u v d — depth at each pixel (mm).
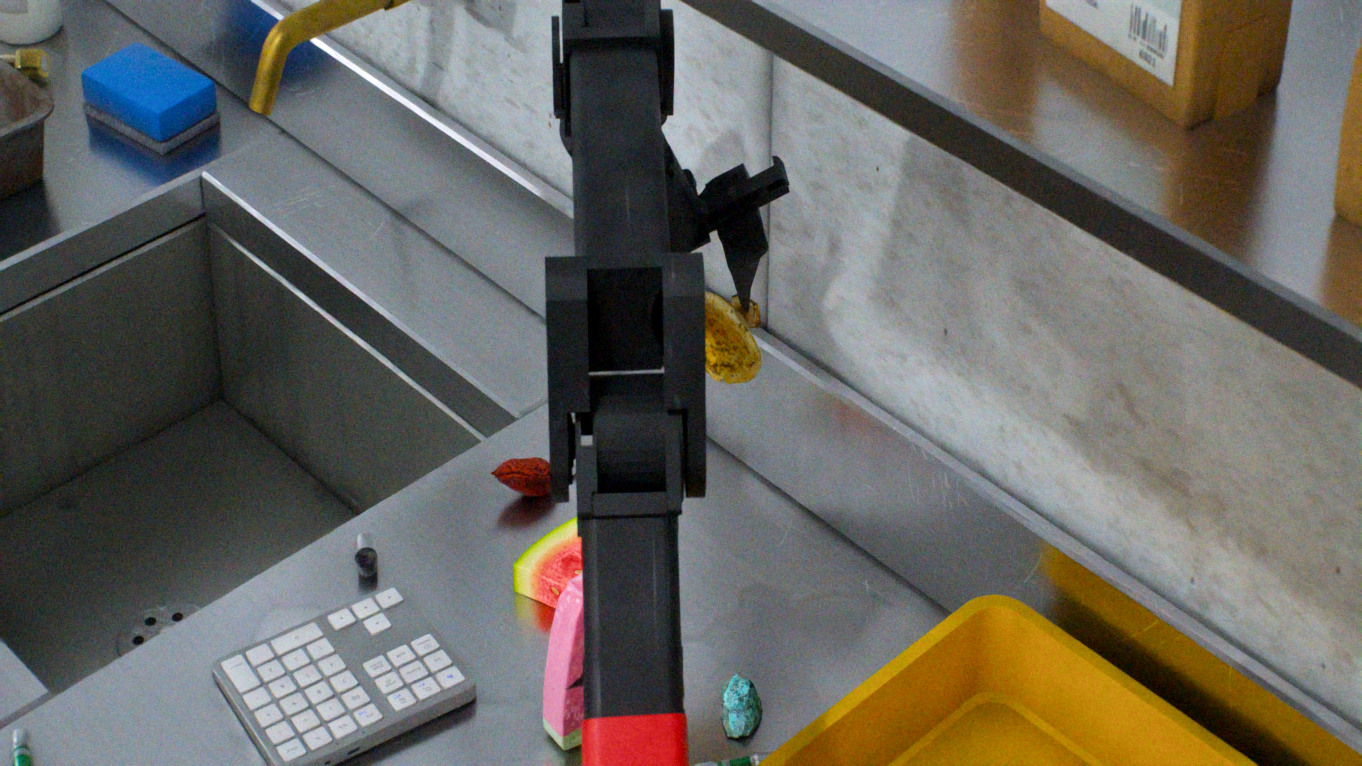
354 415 2106
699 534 1802
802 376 1775
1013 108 1198
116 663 1694
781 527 1809
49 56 2328
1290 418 1472
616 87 1429
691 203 1607
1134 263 1527
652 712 1299
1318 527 1483
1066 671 1622
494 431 1943
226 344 2245
